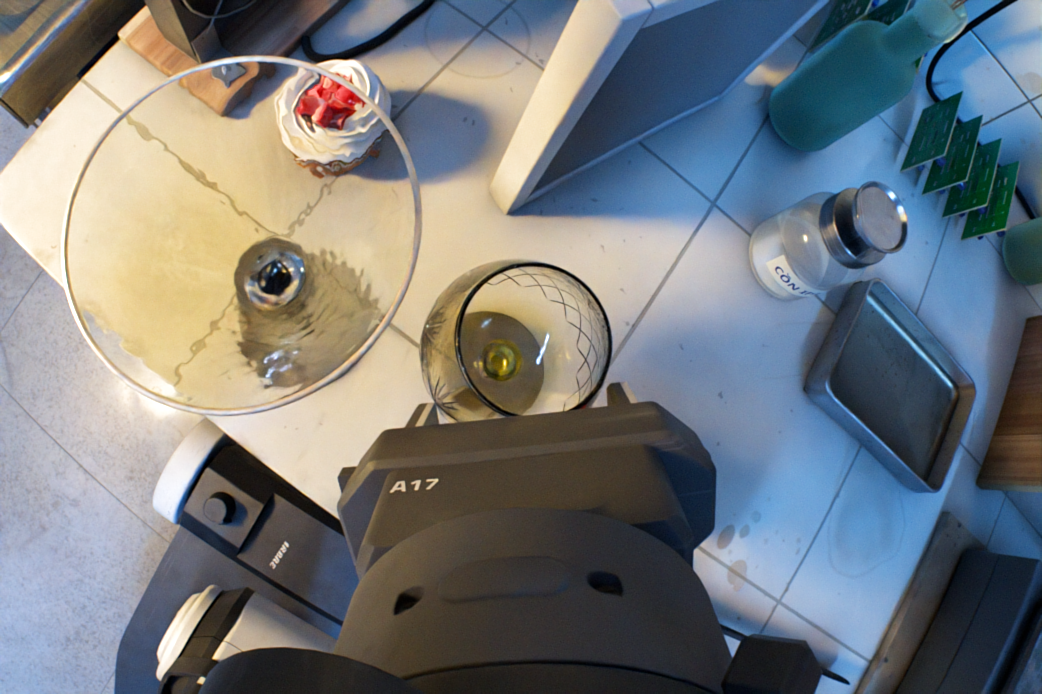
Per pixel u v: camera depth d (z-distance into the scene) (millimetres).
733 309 400
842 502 403
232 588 849
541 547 106
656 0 182
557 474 165
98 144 154
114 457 973
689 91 345
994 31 406
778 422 397
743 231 411
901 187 460
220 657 424
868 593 400
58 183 305
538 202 377
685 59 270
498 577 96
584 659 80
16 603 871
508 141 378
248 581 857
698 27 232
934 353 425
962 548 419
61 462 942
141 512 972
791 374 405
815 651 383
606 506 147
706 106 415
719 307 397
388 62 366
